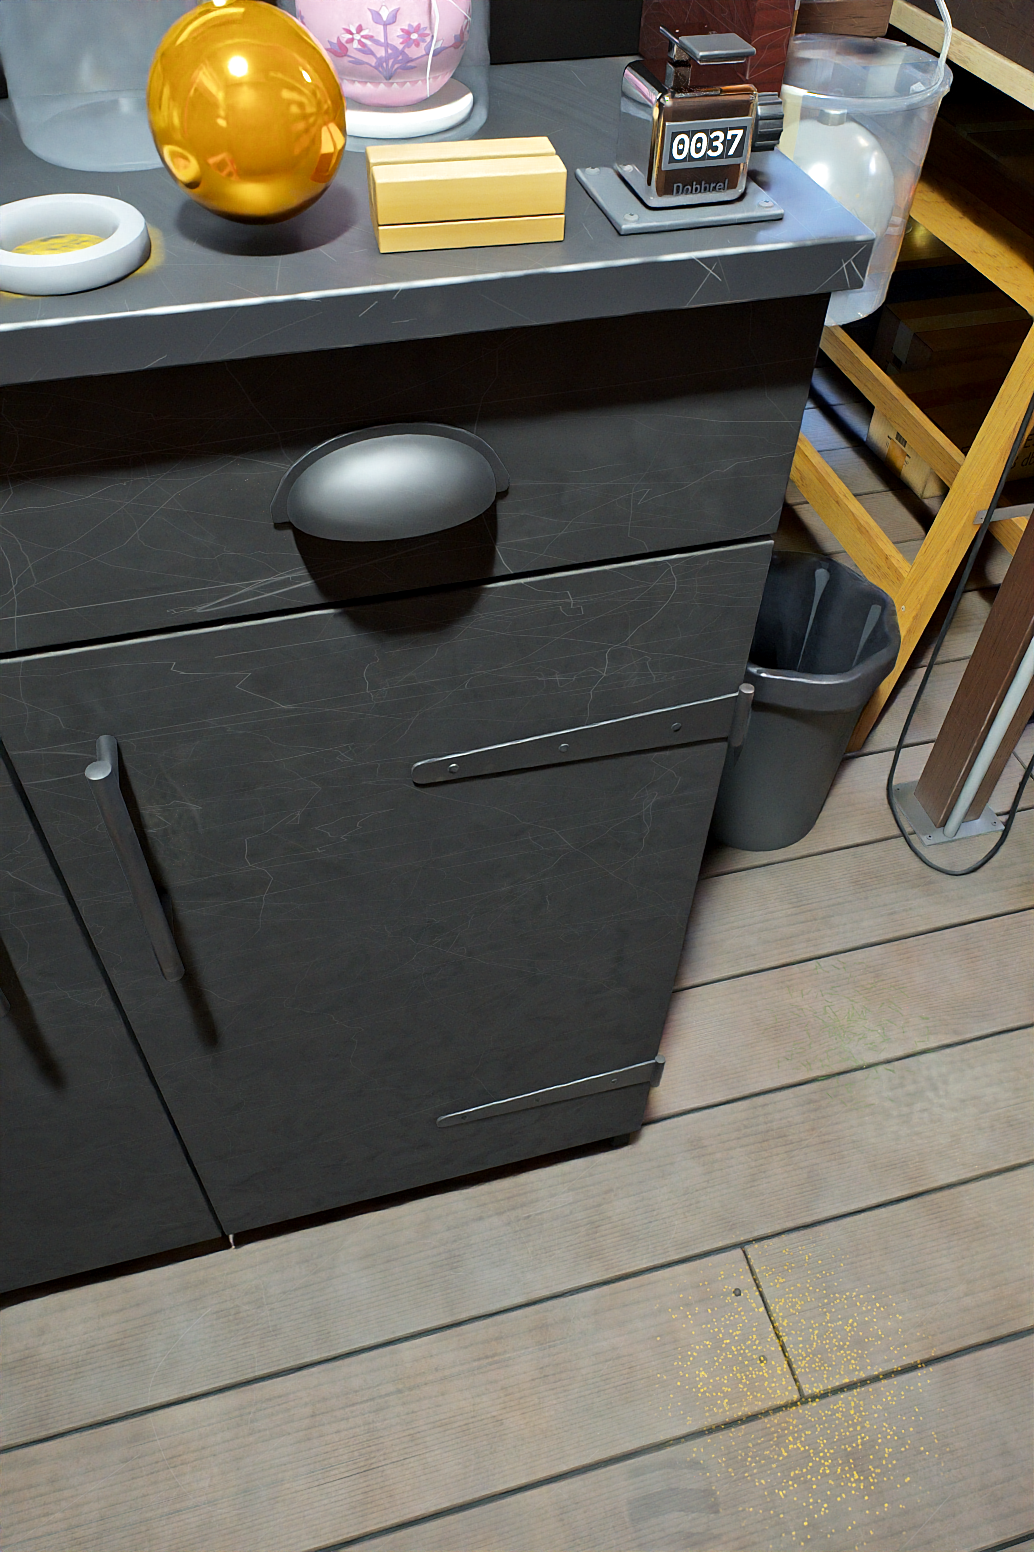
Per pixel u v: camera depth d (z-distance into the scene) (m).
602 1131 1.042
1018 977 1.267
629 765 0.667
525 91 0.545
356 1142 0.927
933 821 1.407
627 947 0.817
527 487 0.506
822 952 1.285
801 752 1.242
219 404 0.440
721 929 1.304
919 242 2.245
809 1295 1.035
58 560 0.471
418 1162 0.986
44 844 0.594
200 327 0.397
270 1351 0.997
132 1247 0.959
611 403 0.486
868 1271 1.050
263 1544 0.901
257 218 0.406
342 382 0.447
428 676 0.573
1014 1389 0.985
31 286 0.391
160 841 0.609
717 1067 1.187
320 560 0.505
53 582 0.478
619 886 0.757
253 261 0.415
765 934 1.300
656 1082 0.979
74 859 0.602
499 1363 0.992
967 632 1.664
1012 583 1.177
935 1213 1.087
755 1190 1.100
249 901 0.666
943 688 1.582
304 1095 0.849
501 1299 1.029
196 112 0.373
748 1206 1.089
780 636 1.340
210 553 0.488
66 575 0.477
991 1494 0.932
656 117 0.416
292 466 0.466
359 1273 1.043
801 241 0.435
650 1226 1.075
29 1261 0.928
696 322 0.469
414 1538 0.906
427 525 0.474
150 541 0.476
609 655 0.597
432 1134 0.954
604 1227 1.074
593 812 0.691
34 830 0.580
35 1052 0.719
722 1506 0.924
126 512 0.463
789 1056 1.197
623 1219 1.079
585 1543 0.905
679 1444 0.953
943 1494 0.931
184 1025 0.741
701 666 0.621
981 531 1.152
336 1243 1.060
